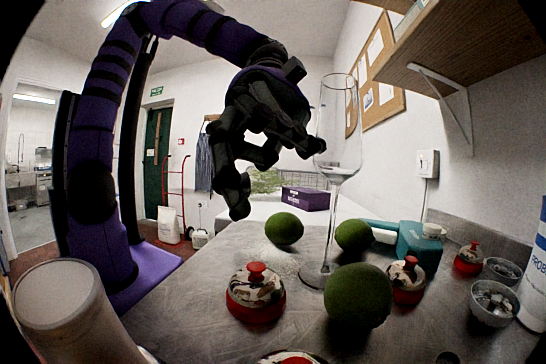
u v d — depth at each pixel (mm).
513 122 115
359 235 259
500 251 138
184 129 2193
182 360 74
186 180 2260
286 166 2136
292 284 197
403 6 289
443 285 152
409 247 207
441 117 359
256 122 112
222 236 328
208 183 2166
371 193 904
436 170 388
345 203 933
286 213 305
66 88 854
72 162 153
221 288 175
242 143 138
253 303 131
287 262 250
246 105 110
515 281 60
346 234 269
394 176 666
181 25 191
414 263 155
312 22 1325
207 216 2284
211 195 2202
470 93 226
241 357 91
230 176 115
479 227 209
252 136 2132
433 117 396
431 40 163
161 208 1943
